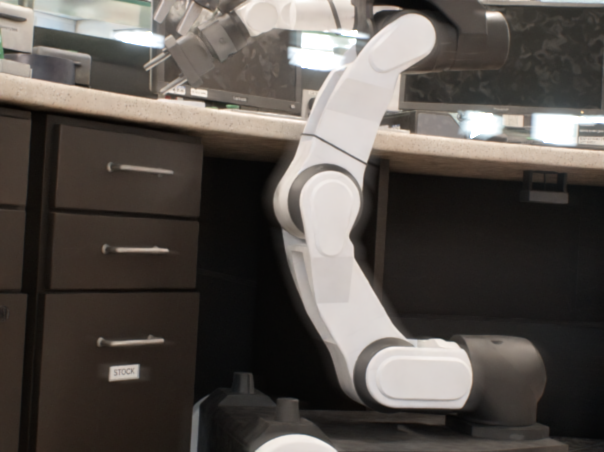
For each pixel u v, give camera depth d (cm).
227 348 316.2
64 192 202.0
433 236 339.4
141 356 219.2
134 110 210.0
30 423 200.5
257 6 251.2
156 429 223.4
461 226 341.4
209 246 312.8
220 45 253.4
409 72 234.4
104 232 210.2
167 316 224.5
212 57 278.8
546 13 321.4
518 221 344.4
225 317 315.6
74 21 1379.9
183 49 253.6
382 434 228.0
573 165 269.6
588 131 338.9
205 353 312.9
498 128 312.7
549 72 317.7
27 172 195.2
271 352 310.1
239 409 234.5
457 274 341.2
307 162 224.5
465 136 307.3
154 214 223.2
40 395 199.4
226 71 281.5
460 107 318.7
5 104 196.2
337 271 223.3
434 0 229.4
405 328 337.4
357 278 227.2
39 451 199.8
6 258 192.4
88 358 208.2
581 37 318.6
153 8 270.1
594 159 270.4
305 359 294.3
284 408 209.1
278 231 310.3
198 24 276.4
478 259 342.5
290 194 222.6
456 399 227.6
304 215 220.3
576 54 317.7
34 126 202.2
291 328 301.4
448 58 232.4
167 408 225.6
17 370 195.1
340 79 226.4
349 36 318.9
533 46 319.9
